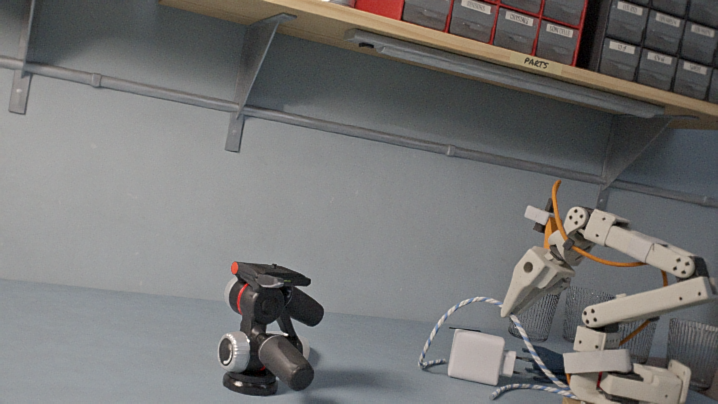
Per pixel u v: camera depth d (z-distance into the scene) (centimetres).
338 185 136.5
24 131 117.1
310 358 103.5
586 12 132.9
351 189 137.4
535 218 103.6
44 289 115.1
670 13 132.8
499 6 121.5
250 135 129.8
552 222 102.7
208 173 127.9
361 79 135.9
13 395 71.5
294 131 132.5
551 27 124.7
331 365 101.9
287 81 131.1
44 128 118.1
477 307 149.6
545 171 151.0
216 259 130.0
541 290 101.3
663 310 87.6
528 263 98.9
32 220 118.9
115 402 74.4
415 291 144.3
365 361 107.2
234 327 113.0
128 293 122.7
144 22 121.7
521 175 150.0
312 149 134.0
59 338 91.9
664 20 132.3
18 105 116.1
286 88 131.2
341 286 138.8
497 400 99.6
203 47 125.4
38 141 118.0
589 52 130.6
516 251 151.5
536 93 146.5
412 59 116.5
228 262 130.8
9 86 115.7
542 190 152.1
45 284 118.4
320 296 137.5
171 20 123.2
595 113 154.7
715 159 167.4
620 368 91.4
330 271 137.7
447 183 144.3
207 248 129.2
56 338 91.7
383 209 140.1
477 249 148.2
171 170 125.7
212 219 129.0
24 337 89.8
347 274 138.9
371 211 139.3
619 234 91.5
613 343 93.9
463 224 146.5
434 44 113.0
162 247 126.5
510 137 148.2
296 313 91.1
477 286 149.1
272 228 132.9
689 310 169.4
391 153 139.5
